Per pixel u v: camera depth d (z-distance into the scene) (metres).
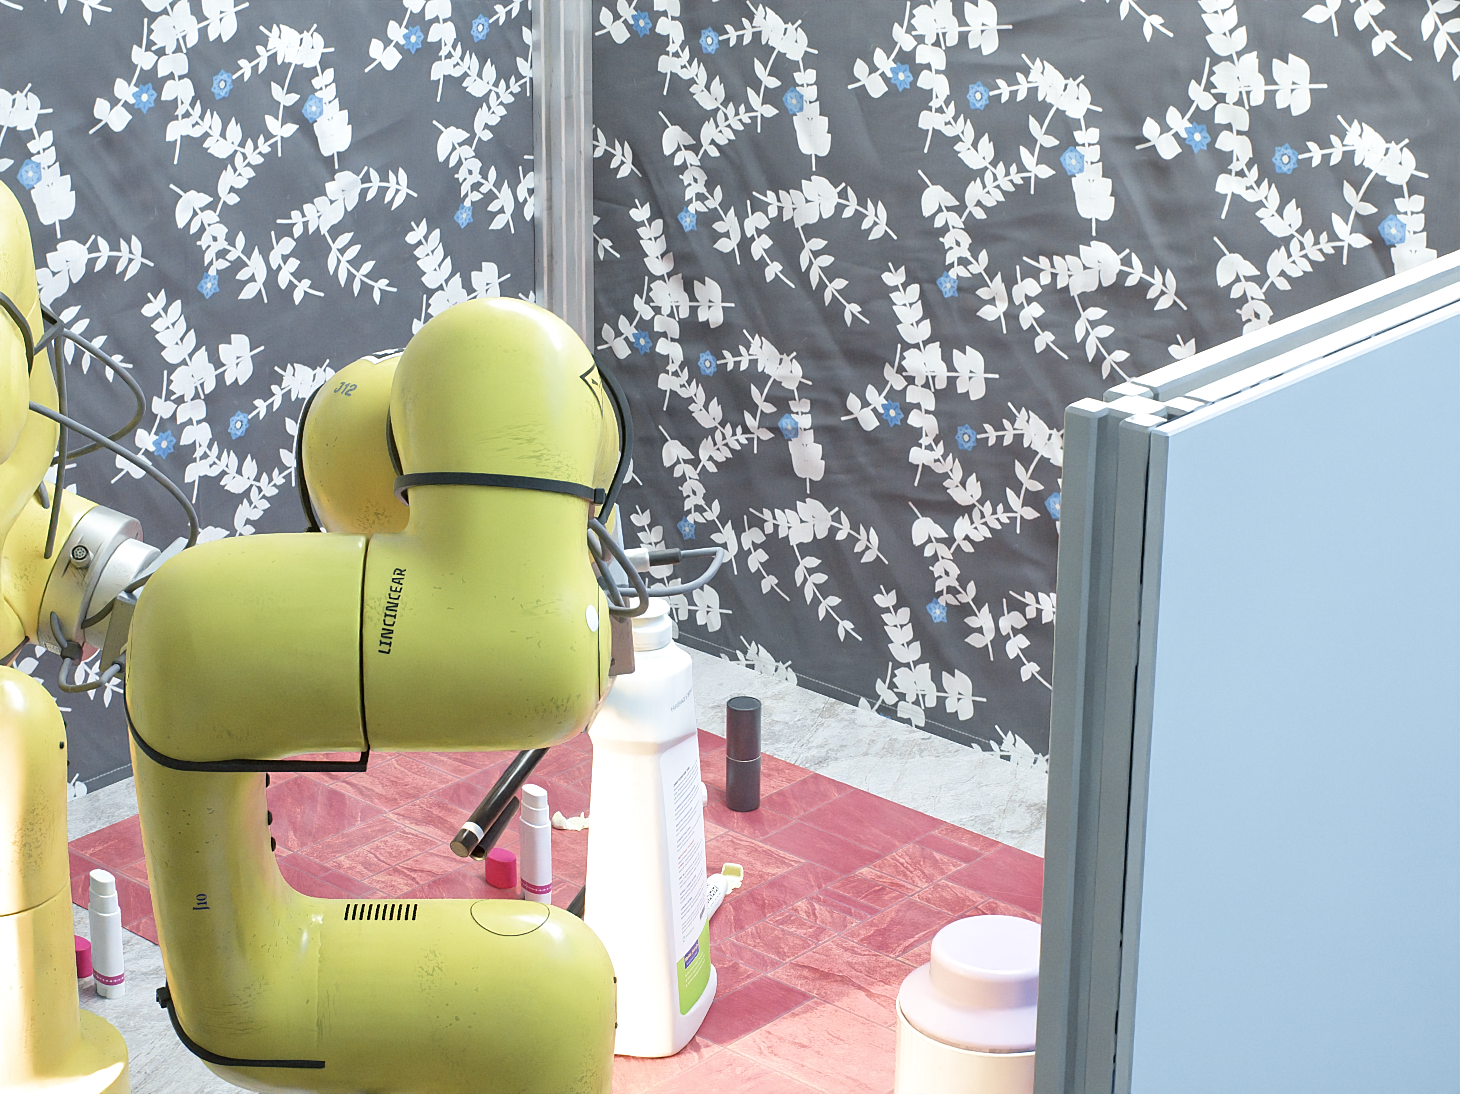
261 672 1.181
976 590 2.163
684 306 2.271
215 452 2.137
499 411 1.191
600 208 2.300
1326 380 0.978
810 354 2.205
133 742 1.221
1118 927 0.981
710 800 2.124
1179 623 0.950
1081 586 0.955
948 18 2.053
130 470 2.087
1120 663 0.953
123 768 2.145
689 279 2.261
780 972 1.913
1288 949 1.049
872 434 2.187
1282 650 0.999
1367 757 1.057
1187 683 0.962
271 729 1.193
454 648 1.181
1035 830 2.089
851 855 2.053
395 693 1.184
